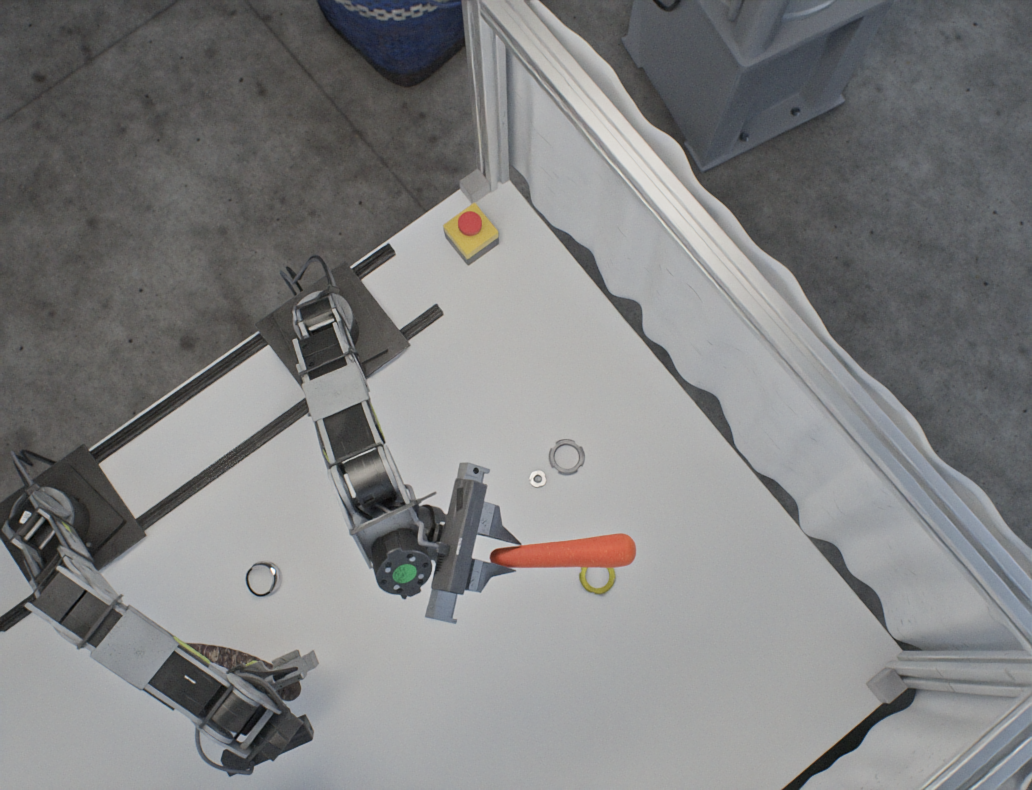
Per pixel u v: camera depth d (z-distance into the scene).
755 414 1.519
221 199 2.702
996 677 1.233
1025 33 2.802
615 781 1.565
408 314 1.743
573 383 1.712
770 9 2.078
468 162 2.723
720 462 1.679
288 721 1.355
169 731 1.586
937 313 2.615
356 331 1.669
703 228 1.188
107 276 2.653
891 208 2.683
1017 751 1.048
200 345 2.608
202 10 2.835
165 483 1.677
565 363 1.721
